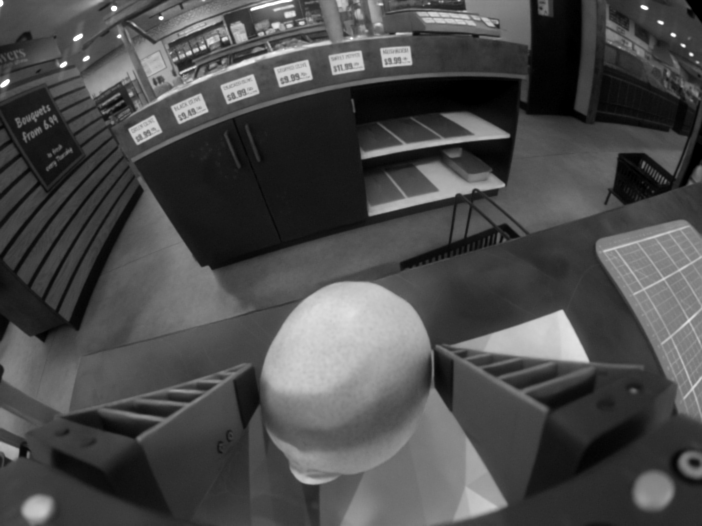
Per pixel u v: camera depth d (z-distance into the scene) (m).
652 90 1.156
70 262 1.428
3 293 1.021
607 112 1.690
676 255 0.114
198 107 0.747
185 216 1.060
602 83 1.415
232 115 0.799
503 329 0.150
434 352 0.106
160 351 0.202
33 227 1.120
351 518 0.106
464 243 0.871
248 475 0.132
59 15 1.332
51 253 1.261
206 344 0.197
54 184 1.303
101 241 1.794
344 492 0.117
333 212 1.176
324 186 1.074
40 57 0.943
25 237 1.052
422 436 0.126
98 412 0.060
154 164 0.865
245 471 0.133
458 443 0.118
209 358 0.188
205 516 0.117
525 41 1.525
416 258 0.861
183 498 0.052
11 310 1.133
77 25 1.931
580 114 1.848
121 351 0.211
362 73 0.741
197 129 0.809
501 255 0.186
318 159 0.981
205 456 0.067
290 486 0.124
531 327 0.144
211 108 0.760
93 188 1.759
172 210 1.026
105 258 1.824
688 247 0.109
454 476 0.107
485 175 1.199
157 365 0.194
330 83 0.760
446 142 1.014
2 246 0.875
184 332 0.209
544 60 1.533
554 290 0.154
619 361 0.104
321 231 1.342
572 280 0.153
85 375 0.202
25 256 1.049
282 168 0.987
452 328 0.161
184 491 0.053
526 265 0.174
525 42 1.534
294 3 4.683
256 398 0.114
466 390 0.075
